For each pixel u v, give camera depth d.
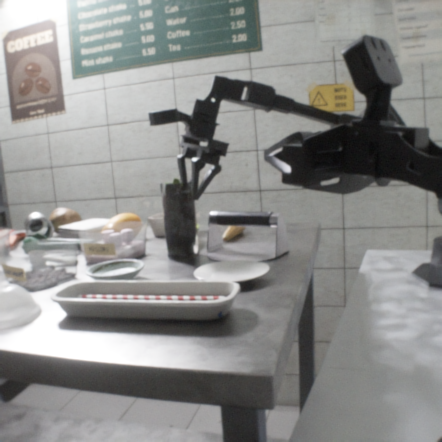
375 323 0.760
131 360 0.453
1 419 1.405
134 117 1.779
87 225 1.138
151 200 1.827
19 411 1.453
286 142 0.447
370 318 0.784
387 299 0.865
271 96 0.805
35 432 1.329
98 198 1.895
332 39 1.511
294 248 0.863
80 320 0.575
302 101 1.585
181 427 1.743
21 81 1.897
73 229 1.111
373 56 0.363
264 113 1.633
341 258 1.654
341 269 1.662
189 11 1.632
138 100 1.760
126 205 1.863
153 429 1.325
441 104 1.450
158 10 1.664
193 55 1.662
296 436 0.482
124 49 1.734
